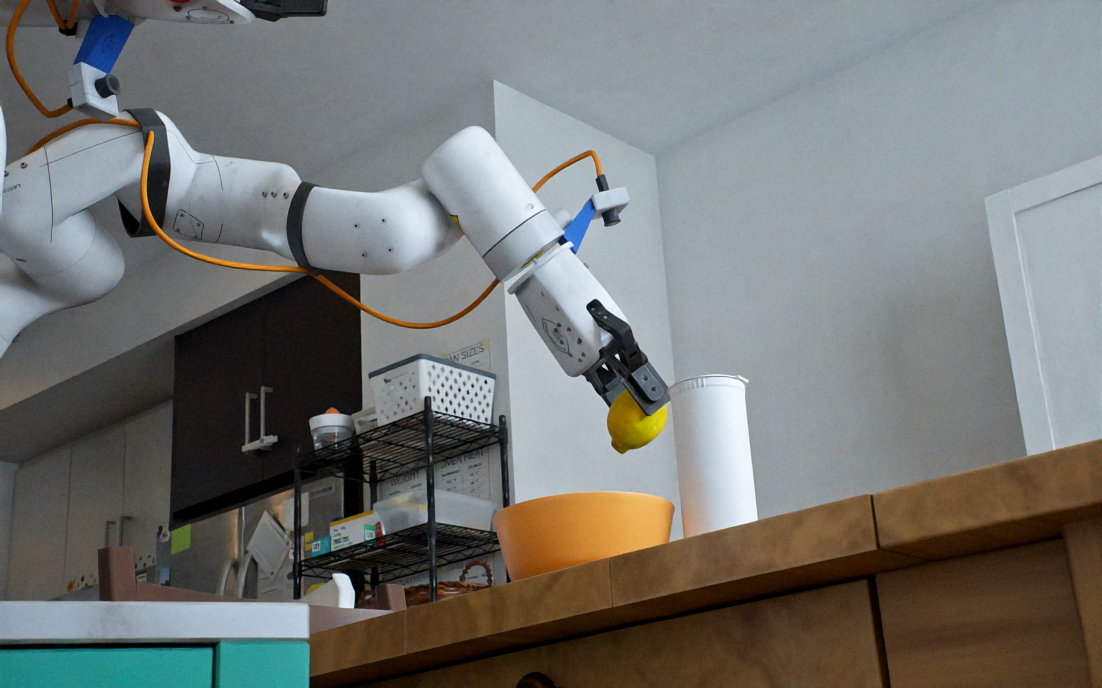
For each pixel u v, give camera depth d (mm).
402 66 4217
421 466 4153
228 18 1237
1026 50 4011
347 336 4589
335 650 999
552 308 1374
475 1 3941
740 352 4430
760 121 4562
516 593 899
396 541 3834
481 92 4337
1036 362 3312
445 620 935
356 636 988
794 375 4284
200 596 1590
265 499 4570
